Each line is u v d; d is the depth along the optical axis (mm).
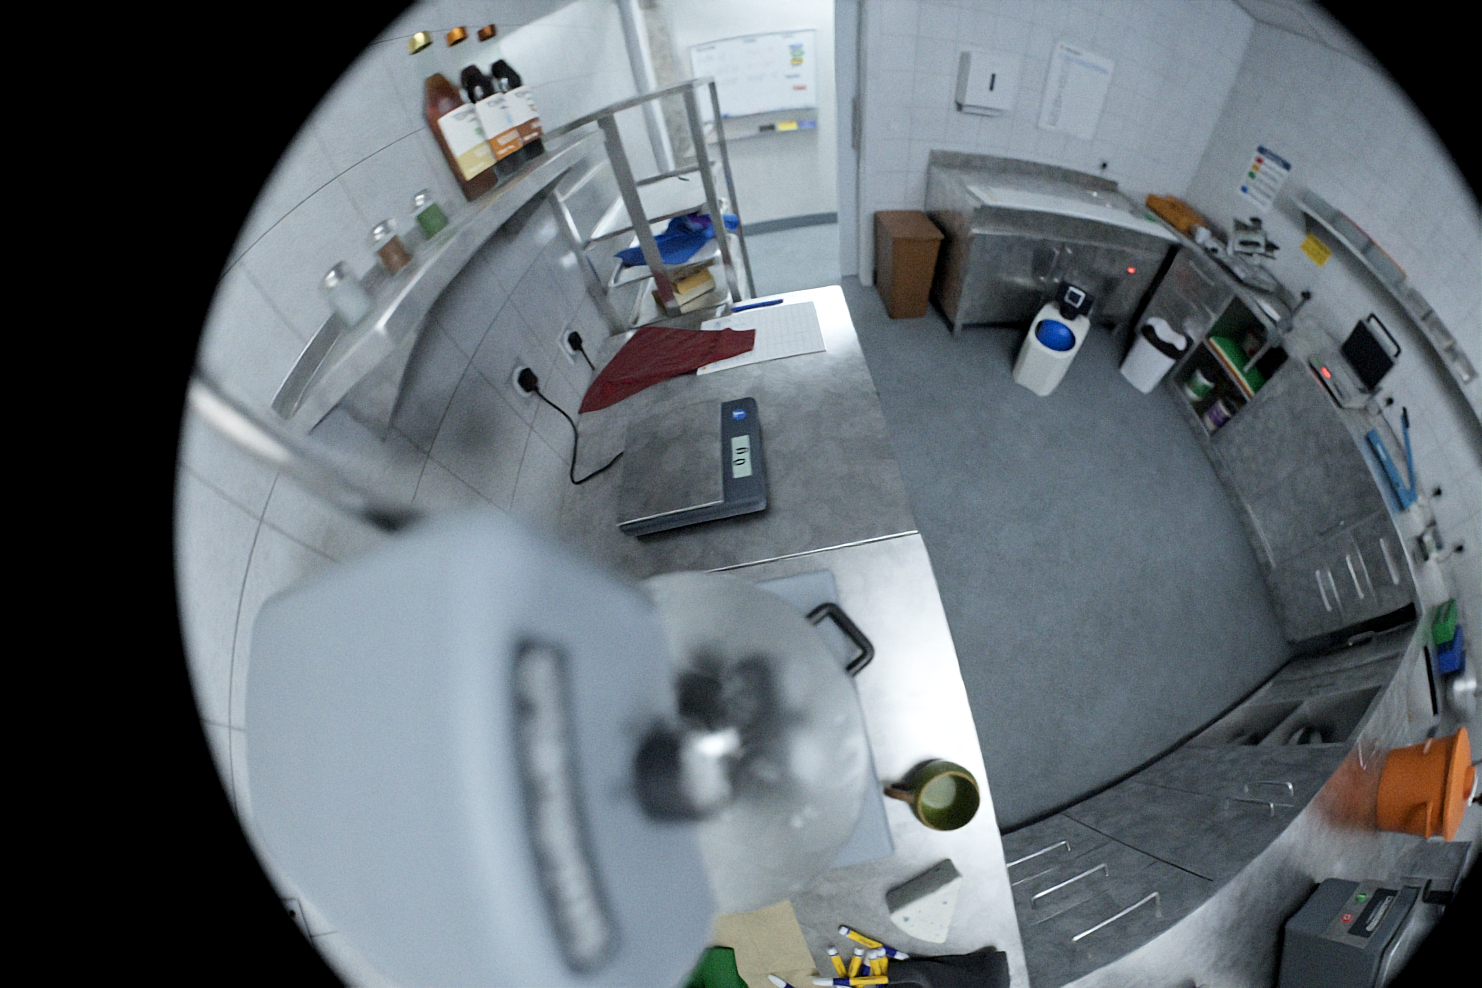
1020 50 940
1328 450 1010
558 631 97
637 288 1156
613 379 797
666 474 614
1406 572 613
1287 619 1359
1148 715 1275
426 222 181
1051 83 1095
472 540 79
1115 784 1166
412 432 300
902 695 520
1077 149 1478
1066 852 778
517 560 88
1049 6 666
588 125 619
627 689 129
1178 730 1236
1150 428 1900
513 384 526
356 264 141
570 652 101
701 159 562
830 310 889
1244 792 596
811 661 332
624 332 913
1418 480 692
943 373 1988
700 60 1265
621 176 530
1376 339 663
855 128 1411
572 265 712
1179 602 1476
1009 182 1488
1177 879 450
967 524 1623
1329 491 1039
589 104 582
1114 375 2068
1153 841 636
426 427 327
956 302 1876
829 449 710
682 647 333
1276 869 320
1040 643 1417
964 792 450
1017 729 1282
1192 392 1866
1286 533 1333
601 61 540
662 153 1227
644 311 978
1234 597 1478
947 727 501
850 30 906
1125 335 2271
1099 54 866
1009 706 1319
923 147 1501
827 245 2606
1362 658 711
